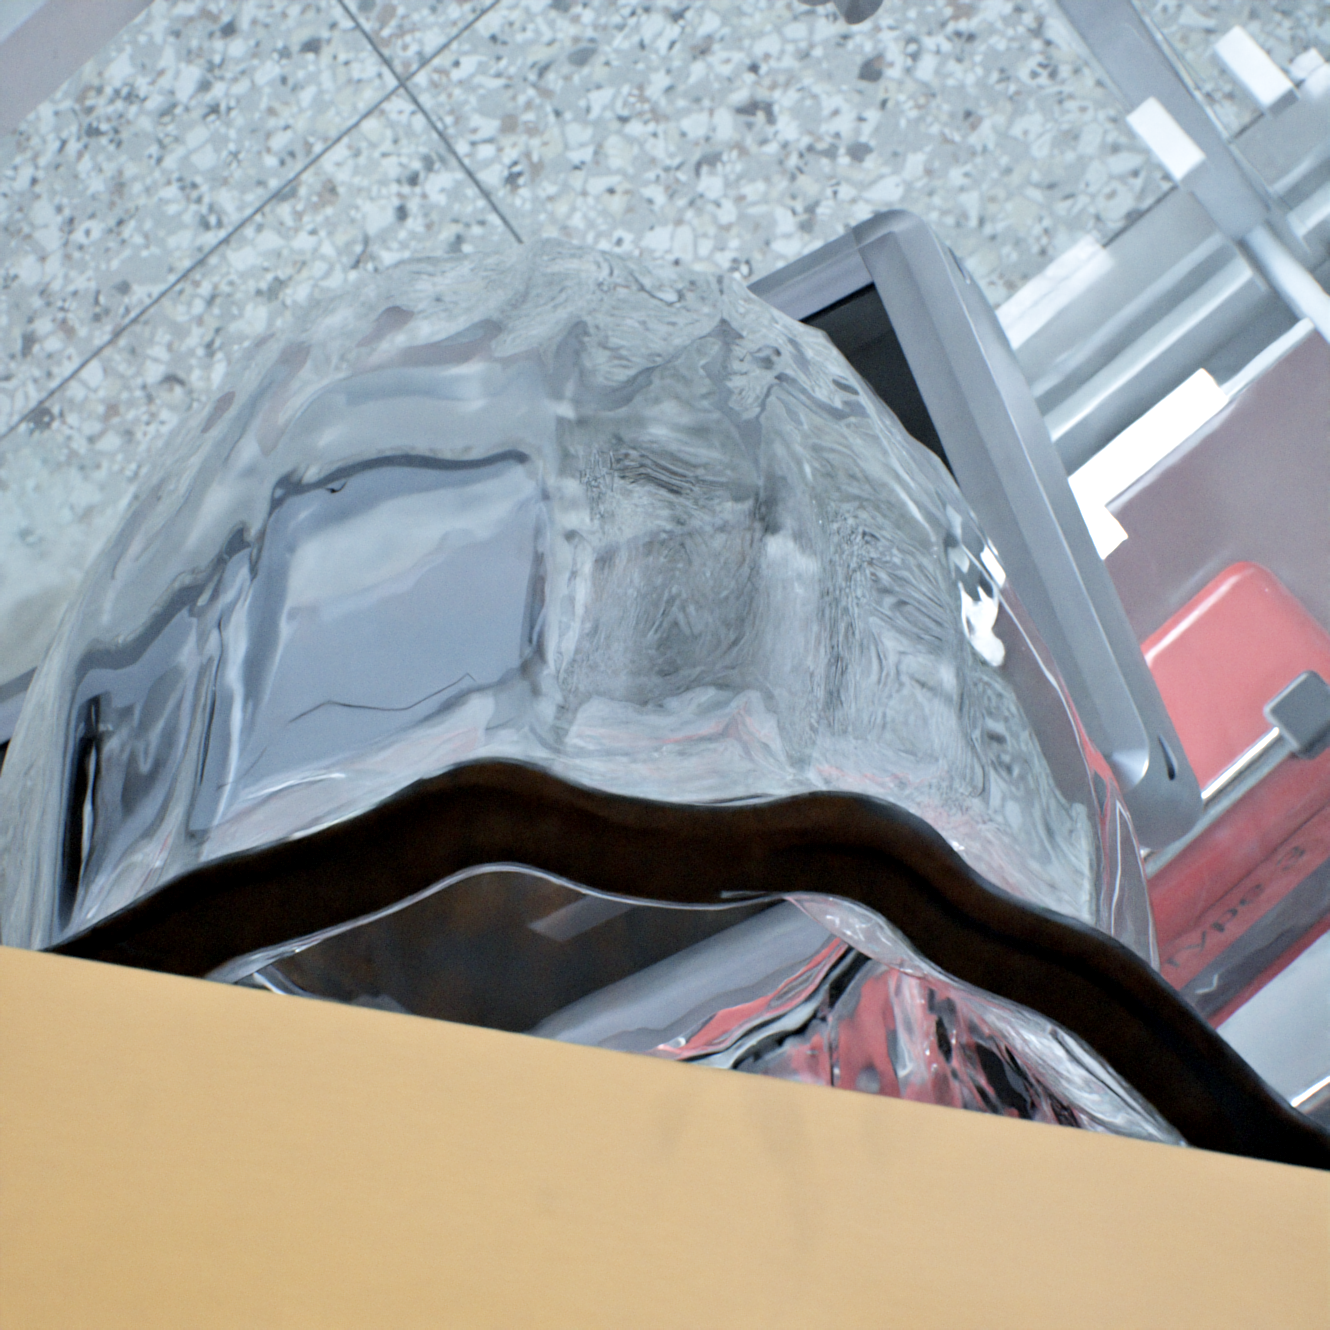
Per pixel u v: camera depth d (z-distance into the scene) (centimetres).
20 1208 6.7
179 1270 6.5
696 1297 6.8
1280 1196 8.0
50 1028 7.6
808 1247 7.2
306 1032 7.9
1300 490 97.7
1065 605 43.3
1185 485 99.1
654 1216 7.2
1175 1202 7.8
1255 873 63.9
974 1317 7.0
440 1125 7.5
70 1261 6.5
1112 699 42.8
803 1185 7.5
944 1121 8.1
